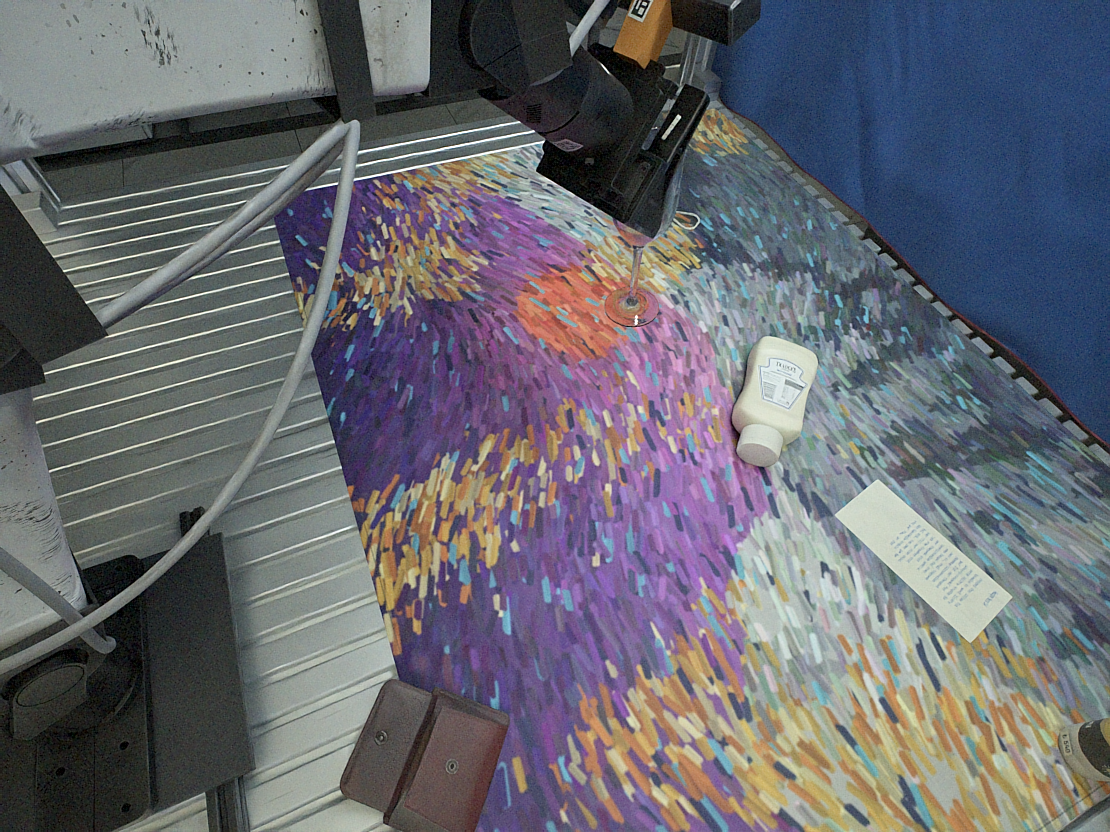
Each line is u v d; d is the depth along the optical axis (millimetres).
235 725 438
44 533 298
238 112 2314
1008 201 664
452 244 794
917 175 766
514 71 299
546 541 558
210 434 610
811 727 477
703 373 685
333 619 510
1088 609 543
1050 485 618
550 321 721
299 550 553
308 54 240
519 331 710
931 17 692
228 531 551
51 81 189
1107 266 608
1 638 311
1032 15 601
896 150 786
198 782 417
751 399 612
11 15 173
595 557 551
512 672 491
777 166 935
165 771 420
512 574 538
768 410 601
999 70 643
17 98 184
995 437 651
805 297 765
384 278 751
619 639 510
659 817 438
